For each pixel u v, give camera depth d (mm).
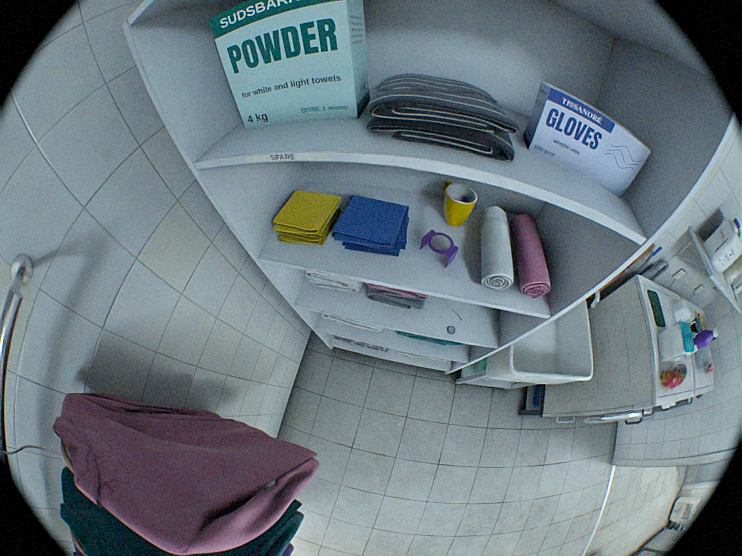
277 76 262
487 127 237
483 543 777
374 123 277
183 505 151
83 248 227
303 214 596
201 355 662
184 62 190
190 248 564
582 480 842
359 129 306
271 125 353
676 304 399
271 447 564
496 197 631
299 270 912
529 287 466
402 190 726
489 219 553
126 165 283
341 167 701
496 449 1185
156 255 445
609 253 285
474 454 1193
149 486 141
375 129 285
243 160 311
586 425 1099
